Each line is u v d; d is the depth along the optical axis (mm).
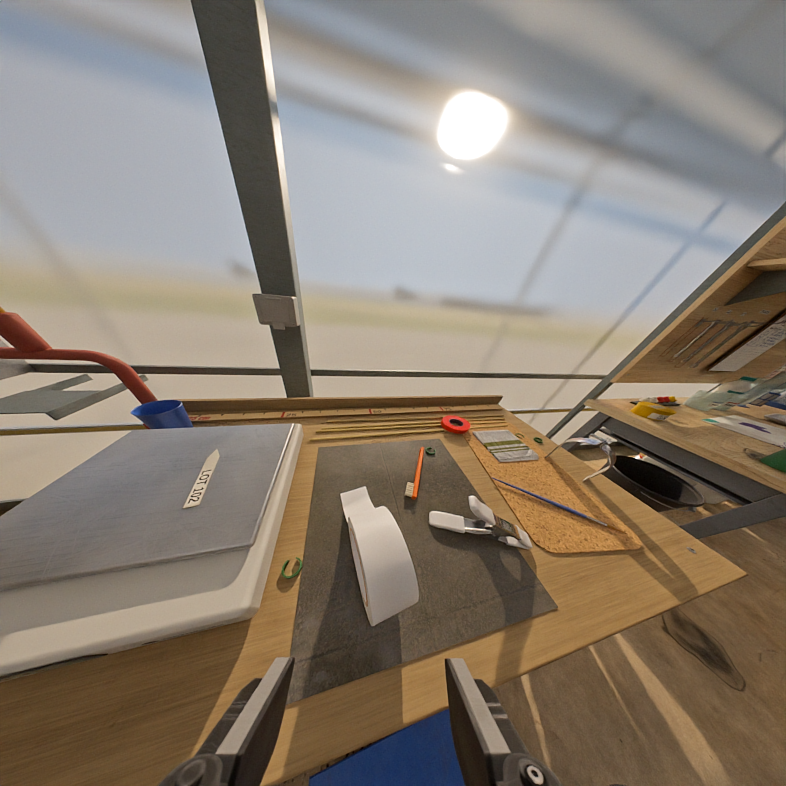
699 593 275
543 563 290
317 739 160
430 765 473
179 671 181
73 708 161
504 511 360
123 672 178
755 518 542
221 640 199
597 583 274
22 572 183
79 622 170
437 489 388
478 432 571
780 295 639
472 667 199
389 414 625
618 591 268
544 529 334
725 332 711
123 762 145
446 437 548
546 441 579
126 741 152
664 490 923
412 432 544
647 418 739
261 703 58
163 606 183
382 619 184
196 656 189
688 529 647
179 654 189
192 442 350
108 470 285
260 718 54
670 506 800
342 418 583
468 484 406
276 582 243
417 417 619
